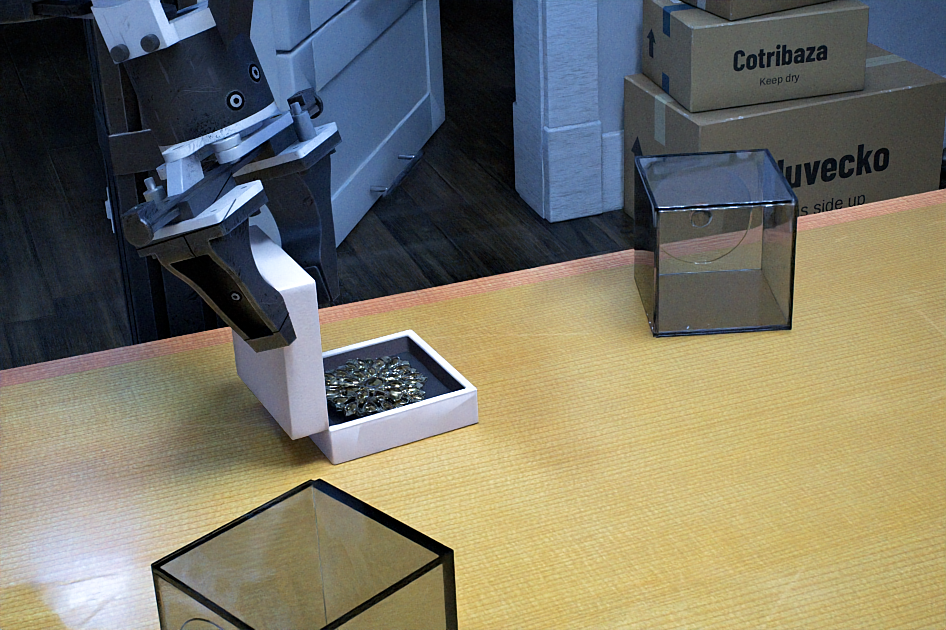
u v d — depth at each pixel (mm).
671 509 748
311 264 781
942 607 675
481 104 3431
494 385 859
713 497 756
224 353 904
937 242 995
